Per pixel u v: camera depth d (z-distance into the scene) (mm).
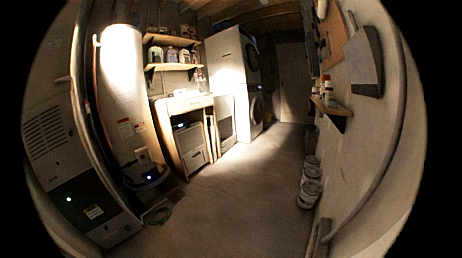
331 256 139
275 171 1205
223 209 845
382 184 92
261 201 867
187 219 758
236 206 861
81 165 317
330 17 281
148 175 856
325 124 917
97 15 363
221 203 909
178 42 1286
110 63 505
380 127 139
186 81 1696
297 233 507
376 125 160
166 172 1031
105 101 566
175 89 1566
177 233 626
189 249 509
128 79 651
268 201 851
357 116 294
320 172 781
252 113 1826
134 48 632
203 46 1830
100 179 412
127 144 720
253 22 1992
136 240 490
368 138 204
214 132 1486
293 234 511
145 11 835
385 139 114
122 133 684
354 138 314
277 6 1273
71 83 241
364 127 236
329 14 273
